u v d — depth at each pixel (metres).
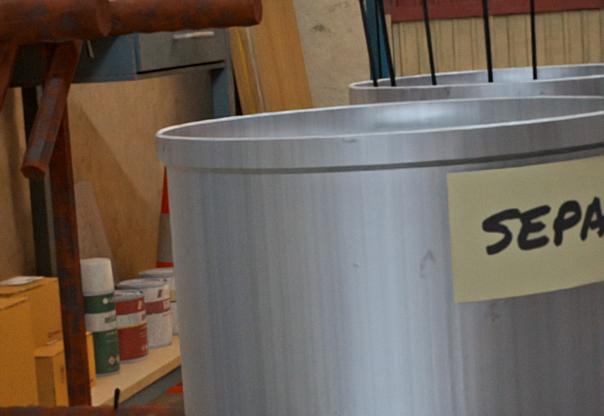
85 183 3.946
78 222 3.835
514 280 0.248
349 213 0.246
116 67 3.014
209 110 4.869
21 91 3.618
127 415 0.429
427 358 0.248
